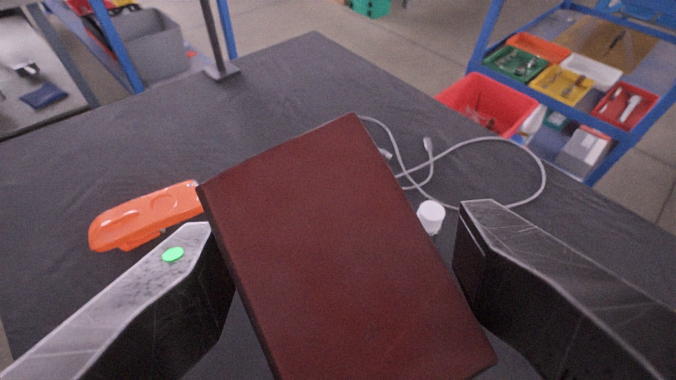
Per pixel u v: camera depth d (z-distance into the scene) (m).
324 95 0.709
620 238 0.508
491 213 0.086
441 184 0.561
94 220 0.482
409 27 2.539
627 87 1.163
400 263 0.083
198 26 2.379
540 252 0.073
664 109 0.885
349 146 0.091
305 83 0.734
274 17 2.534
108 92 1.831
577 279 0.065
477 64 1.187
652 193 1.545
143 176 0.539
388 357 0.078
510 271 0.073
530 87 1.099
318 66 0.782
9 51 1.764
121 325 0.064
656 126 1.883
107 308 0.068
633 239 0.508
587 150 1.352
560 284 0.065
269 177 0.088
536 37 1.333
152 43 1.524
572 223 0.522
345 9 2.692
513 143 0.639
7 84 1.579
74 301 0.406
